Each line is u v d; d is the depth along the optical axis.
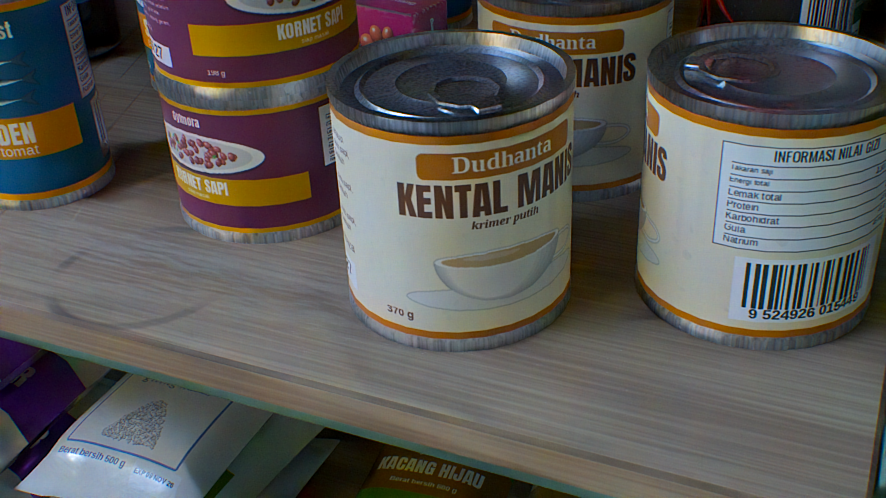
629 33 0.371
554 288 0.330
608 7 0.363
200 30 0.343
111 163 0.440
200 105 0.360
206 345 0.332
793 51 0.327
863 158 0.287
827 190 0.289
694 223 0.307
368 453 0.813
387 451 0.761
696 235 0.308
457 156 0.289
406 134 0.288
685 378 0.307
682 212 0.309
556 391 0.304
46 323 0.354
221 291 0.359
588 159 0.393
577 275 0.357
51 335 0.356
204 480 0.640
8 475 0.741
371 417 0.309
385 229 0.308
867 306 0.330
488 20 0.387
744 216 0.296
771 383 0.303
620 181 0.402
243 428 0.677
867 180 0.293
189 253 0.382
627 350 0.320
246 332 0.337
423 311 0.318
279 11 0.342
